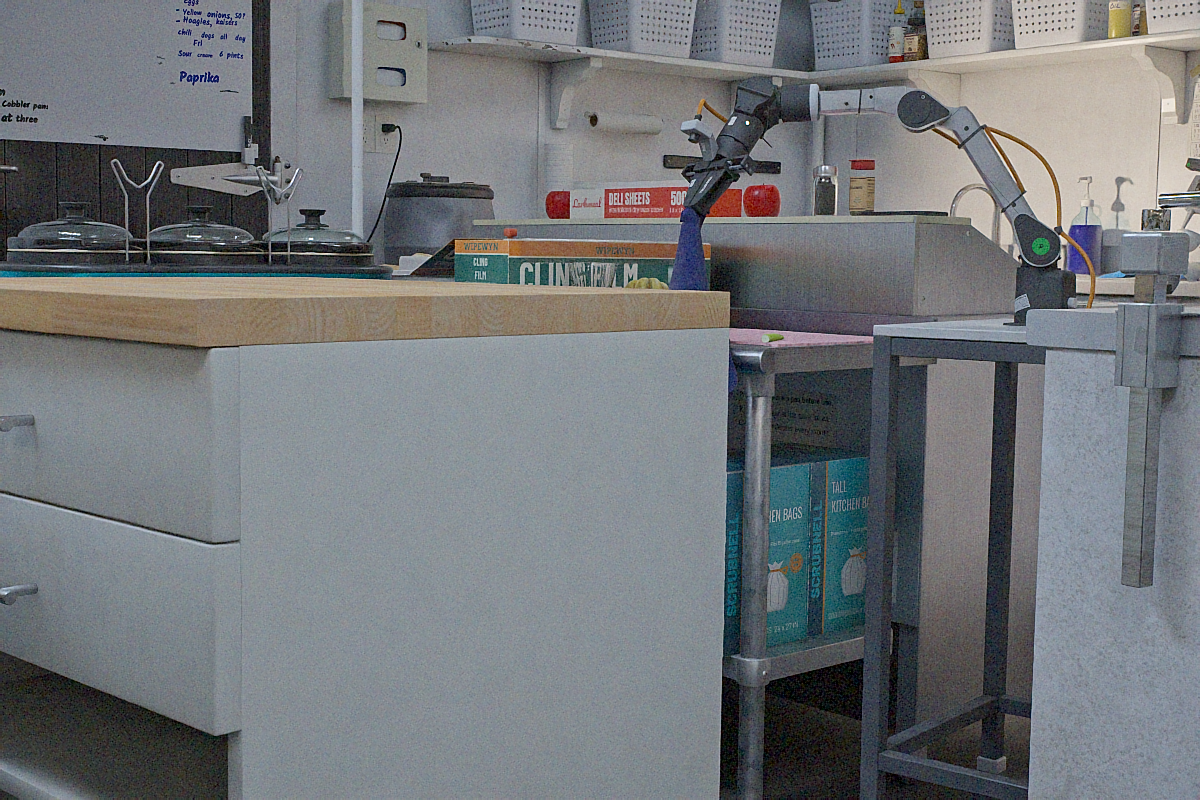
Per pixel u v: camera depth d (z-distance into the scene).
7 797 1.953
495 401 1.478
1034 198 5.233
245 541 1.294
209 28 4.498
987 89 5.362
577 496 1.565
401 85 4.857
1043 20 4.859
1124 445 1.644
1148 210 1.567
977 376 2.905
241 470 1.287
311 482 1.337
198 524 1.287
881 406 2.439
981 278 2.948
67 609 1.448
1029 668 3.092
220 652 1.285
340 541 1.363
